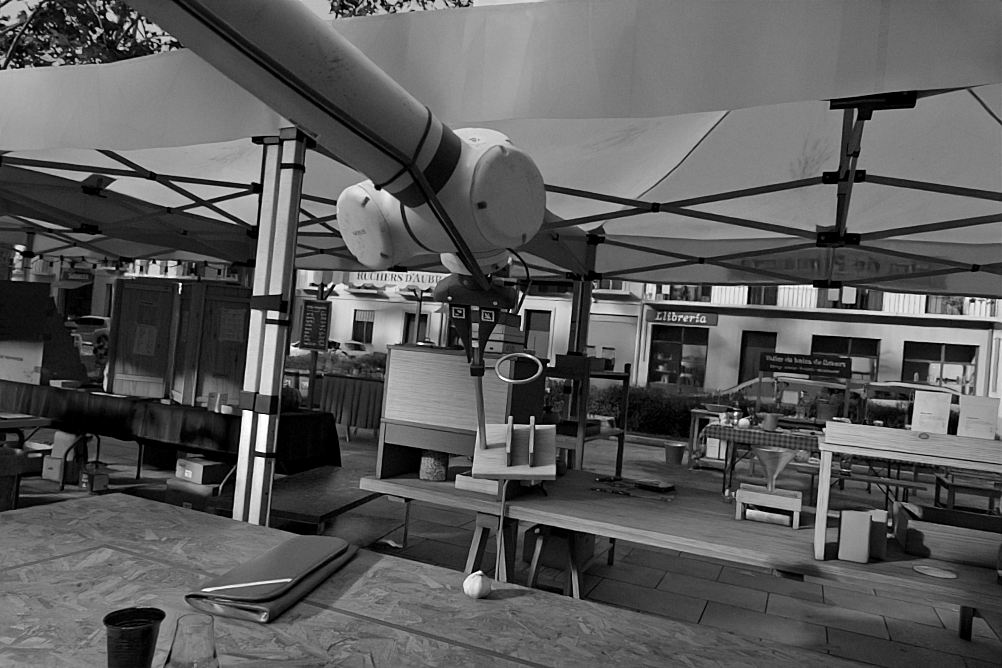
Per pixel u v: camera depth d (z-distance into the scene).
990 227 3.716
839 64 1.398
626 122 3.141
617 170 3.660
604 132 3.182
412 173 0.622
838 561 1.579
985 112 3.089
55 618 1.034
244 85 0.557
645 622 1.235
